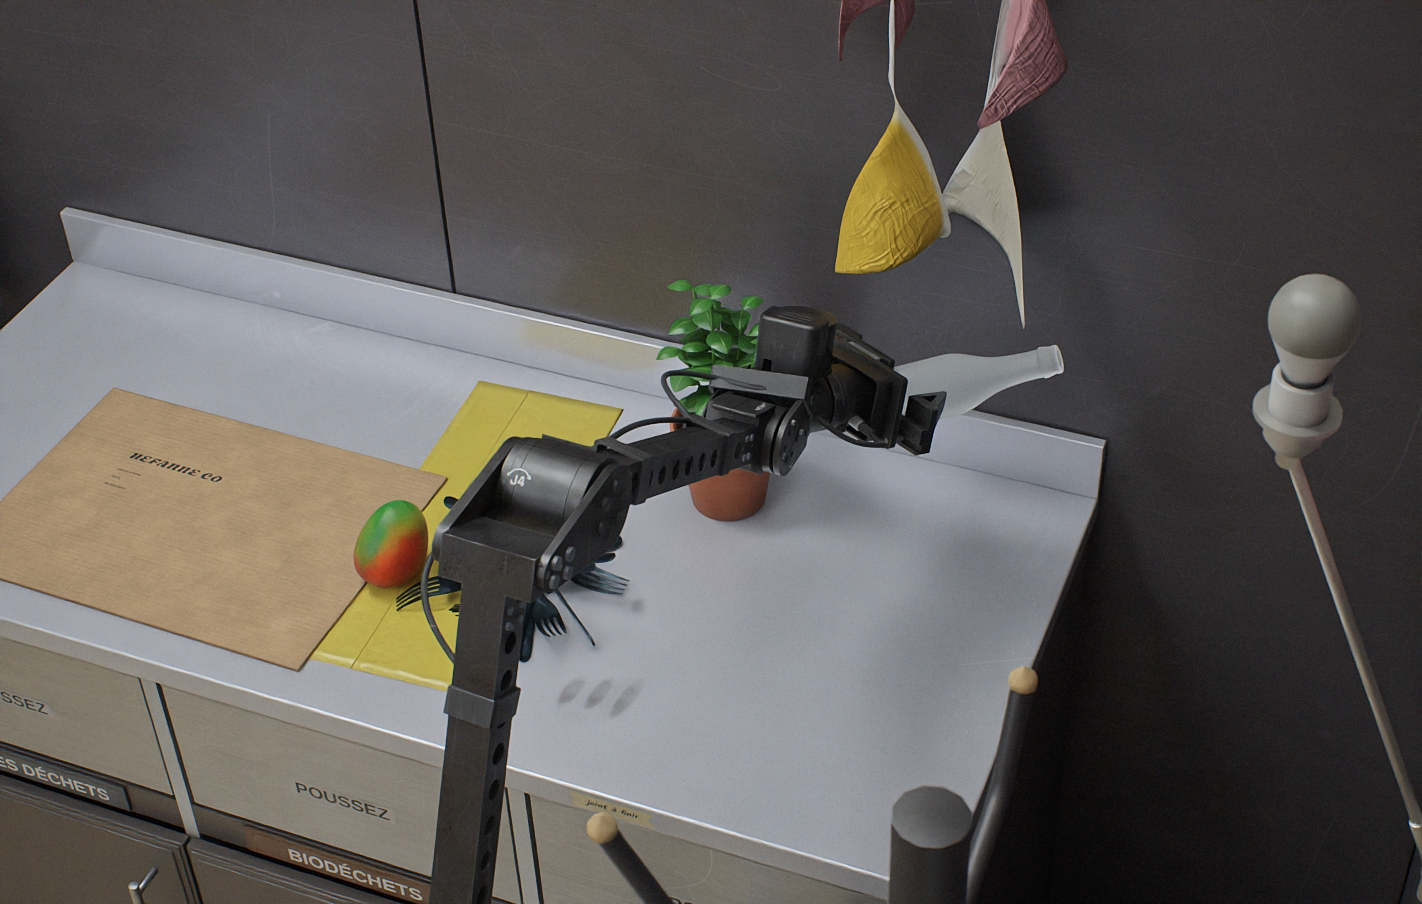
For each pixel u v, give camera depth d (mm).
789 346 1845
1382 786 2327
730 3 2013
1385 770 2311
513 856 2088
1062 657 2276
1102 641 2348
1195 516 2190
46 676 2202
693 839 1907
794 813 1897
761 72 2049
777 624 2076
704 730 1974
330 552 2160
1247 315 2015
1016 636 2057
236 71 2299
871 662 2035
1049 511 2192
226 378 2387
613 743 1964
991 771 1935
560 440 1474
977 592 2104
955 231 2080
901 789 1916
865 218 1994
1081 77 1924
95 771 2288
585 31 2095
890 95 2011
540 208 2260
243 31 2260
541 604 2085
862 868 1849
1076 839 2567
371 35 2198
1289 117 1872
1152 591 2275
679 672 2030
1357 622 2197
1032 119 1970
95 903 2419
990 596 2099
